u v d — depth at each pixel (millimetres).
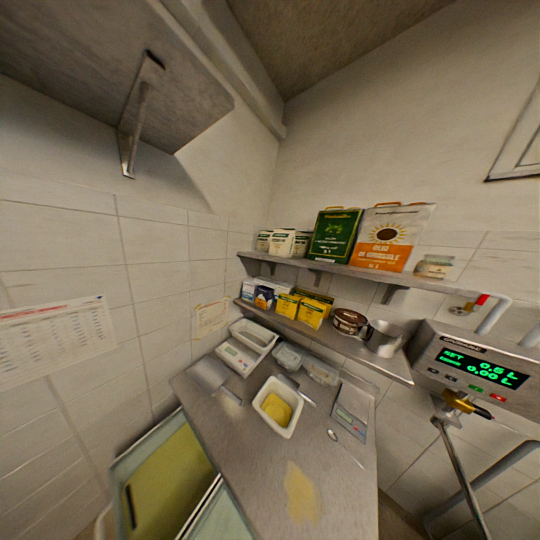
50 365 393
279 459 469
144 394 640
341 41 520
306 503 393
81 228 365
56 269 354
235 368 748
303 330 625
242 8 465
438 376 475
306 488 417
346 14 459
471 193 454
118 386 546
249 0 448
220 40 439
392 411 684
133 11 165
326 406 636
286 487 416
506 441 488
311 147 720
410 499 698
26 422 392
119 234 422
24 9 171
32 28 187
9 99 261
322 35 510
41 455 436
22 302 331
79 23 179
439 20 440
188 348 757
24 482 425
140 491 545
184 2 360
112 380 524
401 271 461
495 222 437
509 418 477
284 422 560
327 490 417
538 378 362
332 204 703
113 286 447
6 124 265
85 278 396
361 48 534
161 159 448
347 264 605
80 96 280
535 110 377
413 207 422
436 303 537
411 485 686
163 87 249
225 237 726
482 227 452
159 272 537
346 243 549
